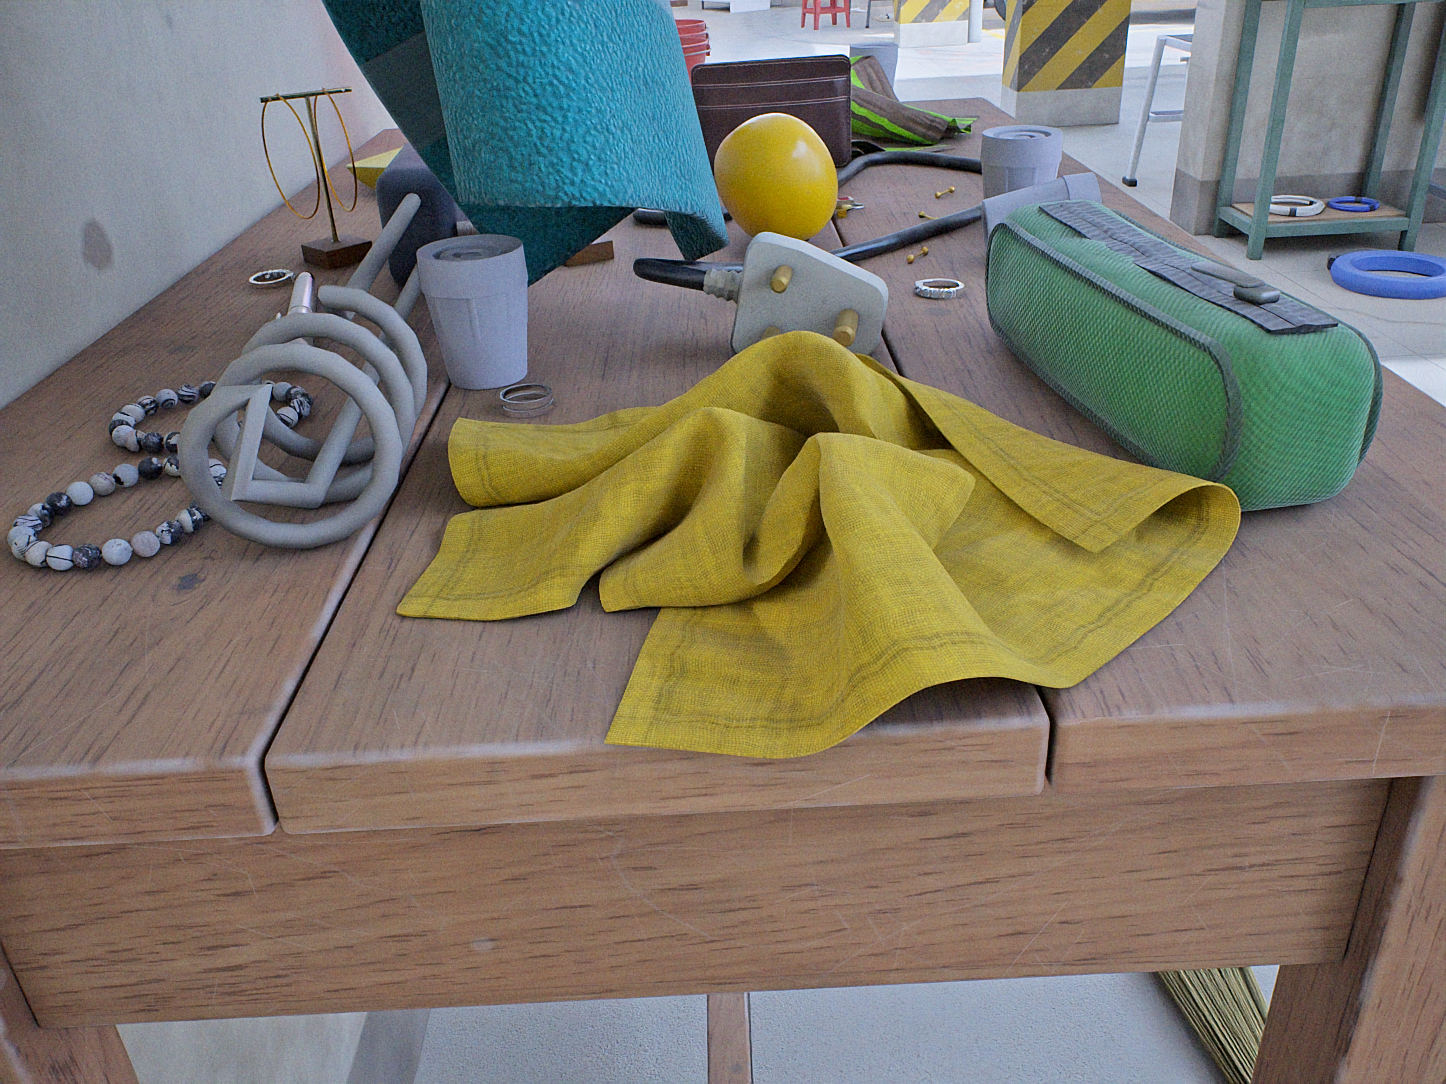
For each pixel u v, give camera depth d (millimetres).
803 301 478
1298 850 344
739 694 283
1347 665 283
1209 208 3406
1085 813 335
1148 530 343
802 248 471
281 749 275
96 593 343
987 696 280
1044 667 285
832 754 274
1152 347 360
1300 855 344
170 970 356
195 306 600
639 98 411
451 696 290
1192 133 3407
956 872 345
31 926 346
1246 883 349
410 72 493
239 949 353
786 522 318
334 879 340
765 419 378
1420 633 294
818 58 790
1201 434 340
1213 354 333
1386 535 338
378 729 280
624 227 706
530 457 370
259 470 374
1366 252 3054
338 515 359
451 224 590
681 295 578
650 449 334
